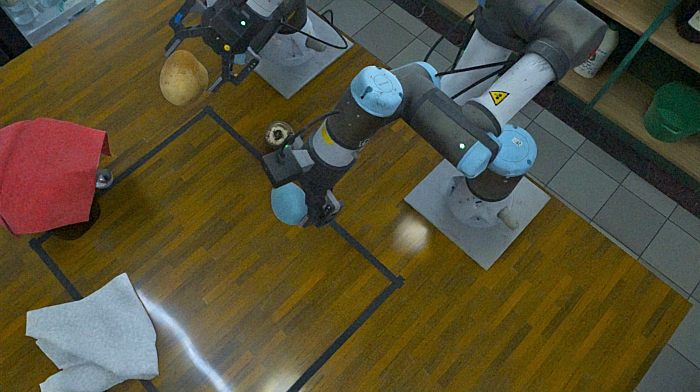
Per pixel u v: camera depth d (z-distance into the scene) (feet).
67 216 2.859
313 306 3.062
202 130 3.548
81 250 3.188
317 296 3.087
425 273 3.152
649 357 2.960
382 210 3.319
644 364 2.944
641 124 6.272
